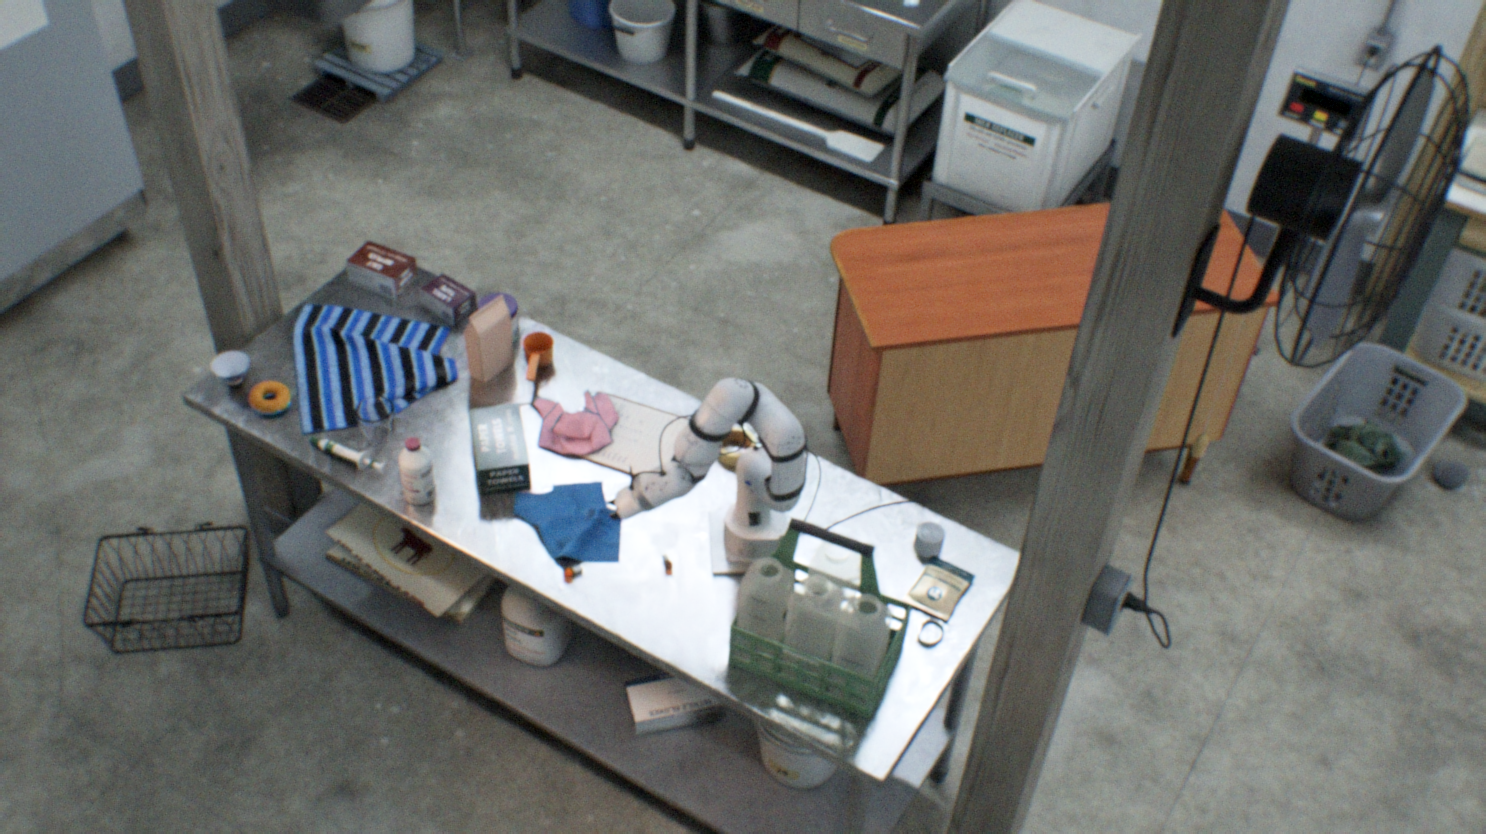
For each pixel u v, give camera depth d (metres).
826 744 3.249
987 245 4.598
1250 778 4.274
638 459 3.783
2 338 5.287
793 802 3.875
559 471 3.752
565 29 6.310
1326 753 4.339
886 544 3.632
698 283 5.620
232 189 3.859
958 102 5.289
